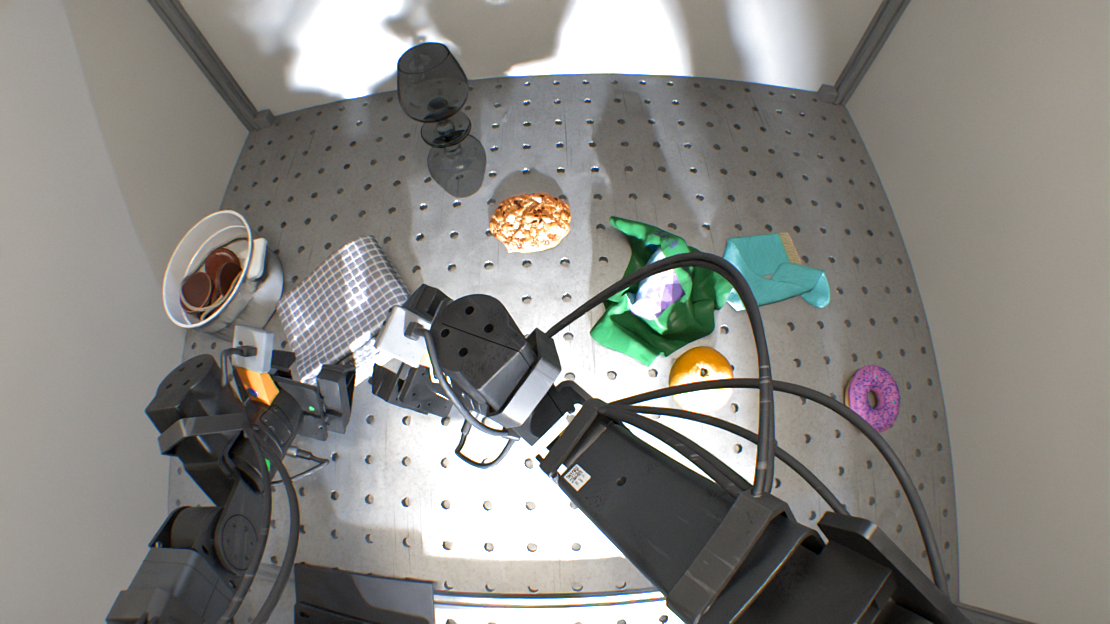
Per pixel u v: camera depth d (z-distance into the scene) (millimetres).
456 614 440
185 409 237
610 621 435
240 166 676
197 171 571
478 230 603
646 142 651
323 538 468
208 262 548
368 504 484
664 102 682
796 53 622
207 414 260
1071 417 277
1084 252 261
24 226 269
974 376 437
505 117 675
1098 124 223
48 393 300
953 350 482
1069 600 237
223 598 208
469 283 577
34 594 232
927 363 521
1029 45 276
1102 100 213
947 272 490
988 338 412
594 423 310
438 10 559
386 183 638
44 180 288
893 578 112
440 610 441
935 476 464
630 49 654
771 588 140
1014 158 338
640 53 661
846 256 581
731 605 133
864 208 611
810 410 509
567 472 280
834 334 542
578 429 294
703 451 198
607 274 577
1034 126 299
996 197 379
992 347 405
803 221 602
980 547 382
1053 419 301
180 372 268
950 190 463
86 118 332
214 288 523
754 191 619
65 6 263
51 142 289
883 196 620
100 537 336
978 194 410
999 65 325
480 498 488
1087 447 254
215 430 253
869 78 597
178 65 477
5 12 201
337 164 658
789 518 154
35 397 282
